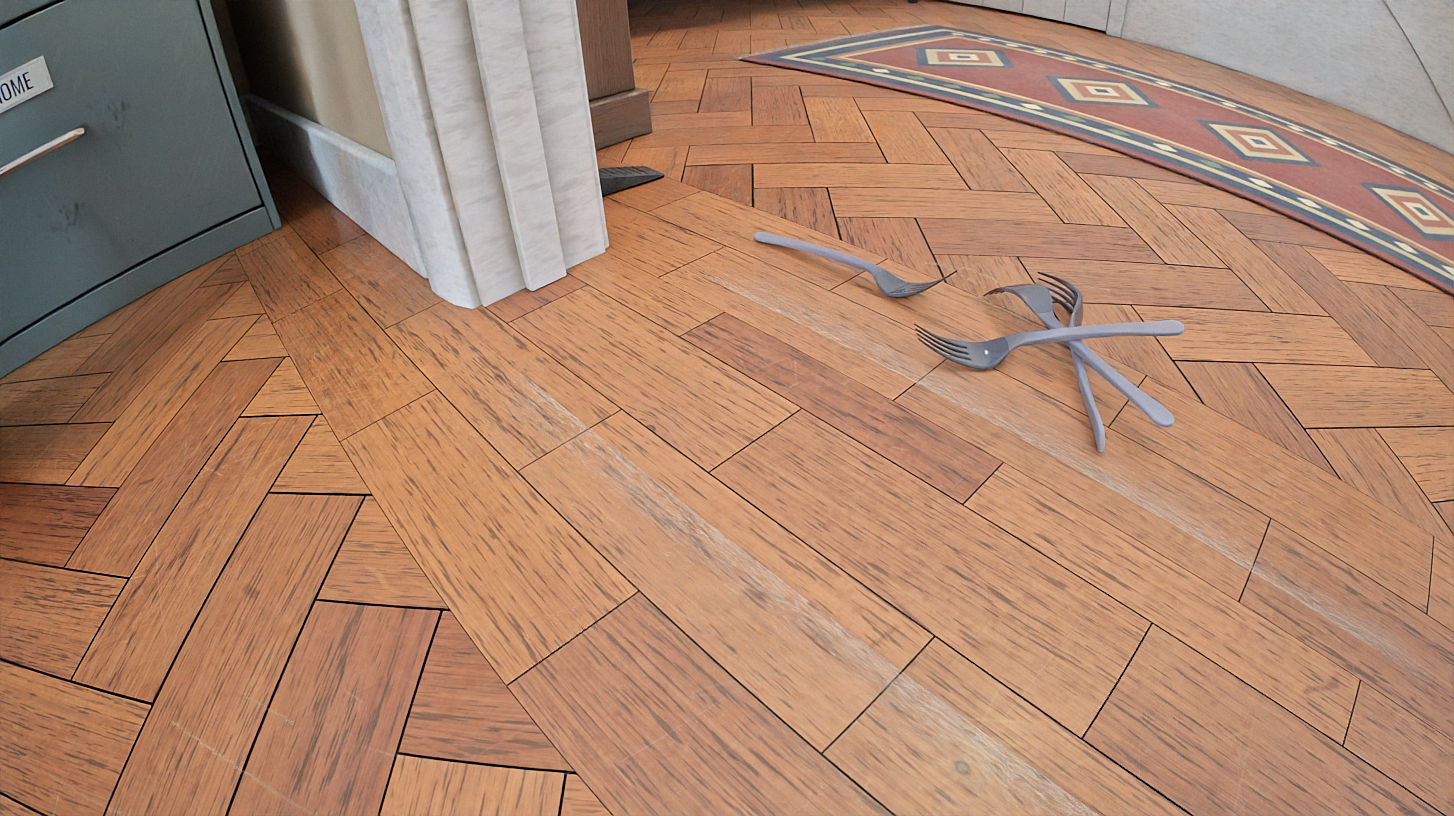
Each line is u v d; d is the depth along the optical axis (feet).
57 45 1.432
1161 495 1.124
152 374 1.631
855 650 0.948
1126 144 2.606
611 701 0.905
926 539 1.092
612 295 1.729
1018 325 1.552
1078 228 1.963
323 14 1.689
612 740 0.861
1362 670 0.801
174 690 0.893
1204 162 2.491
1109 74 3.774
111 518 1.194
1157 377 1.384
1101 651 0.906
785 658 0.946
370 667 0.945
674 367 1.478
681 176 2.350
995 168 2.356
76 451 1.383
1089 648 0.913
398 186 1.672
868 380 1.414
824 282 1.727
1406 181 2.640
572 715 0.890
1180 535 1.052
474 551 1.116
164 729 0.838
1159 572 1.000
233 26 3.100
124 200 1.860
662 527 1.142
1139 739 0.795
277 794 0.780
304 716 0.877
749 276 1.766
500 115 1.455
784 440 1.288
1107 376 1.288
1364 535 0.997
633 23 5.487
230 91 1.966
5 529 1.169
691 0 6.669
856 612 0.997
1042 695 0.866
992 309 1.608
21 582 1.048
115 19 1.538
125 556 1.111
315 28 1.813
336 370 1.557
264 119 3.059
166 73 1.764
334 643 0.976
